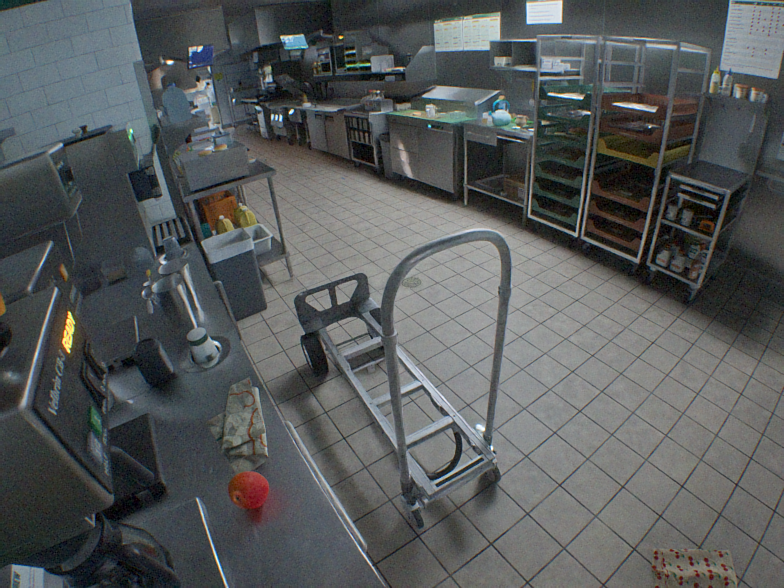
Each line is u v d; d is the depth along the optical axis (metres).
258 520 0.660
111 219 1.513
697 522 1.311
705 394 1.861
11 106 1.403
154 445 0.773
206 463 0.768
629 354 2.195
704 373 1.986
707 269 2.547
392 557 1.383
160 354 0.967
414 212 4.206
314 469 0.918
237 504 0.647
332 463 1.769
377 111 5.133
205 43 5.044
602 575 1.223
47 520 0.272
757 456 1.492
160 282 1.107
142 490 0.677
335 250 3.589
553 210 3.346
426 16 4.447
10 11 1.217
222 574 0.534
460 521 1.490
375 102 5.104
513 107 3.980
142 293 1.366
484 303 2.745
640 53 2.658
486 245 3.468
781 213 2.228
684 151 2.573
